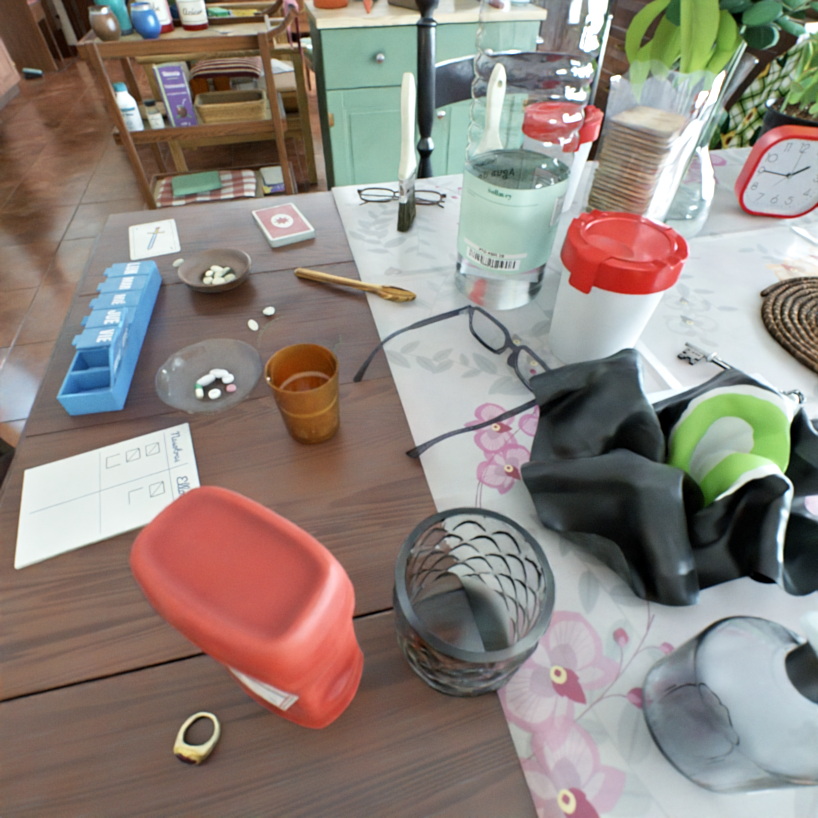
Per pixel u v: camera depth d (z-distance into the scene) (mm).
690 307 541
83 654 296
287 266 599
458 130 1857
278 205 691
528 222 456
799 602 317
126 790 251
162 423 425
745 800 246
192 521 177
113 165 2721
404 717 274
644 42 2513
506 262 486
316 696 201
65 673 289
